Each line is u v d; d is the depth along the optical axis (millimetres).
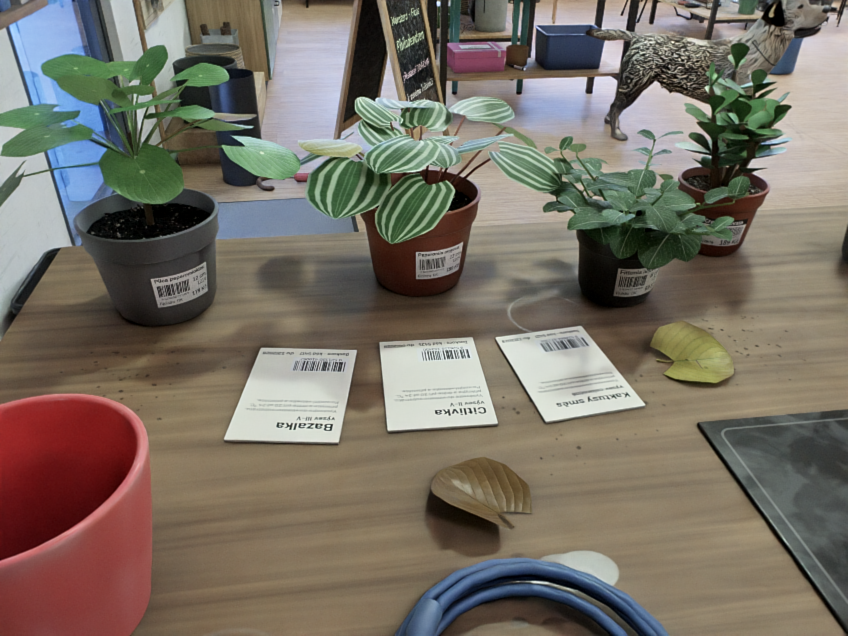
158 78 3382
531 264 672
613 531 400
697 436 468
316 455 448
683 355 543
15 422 343
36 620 287
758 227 747
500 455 450
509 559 360
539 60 4312
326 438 458
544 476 435
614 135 3877
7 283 1673
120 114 2844
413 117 615
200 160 3472
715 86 661
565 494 423
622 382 513
